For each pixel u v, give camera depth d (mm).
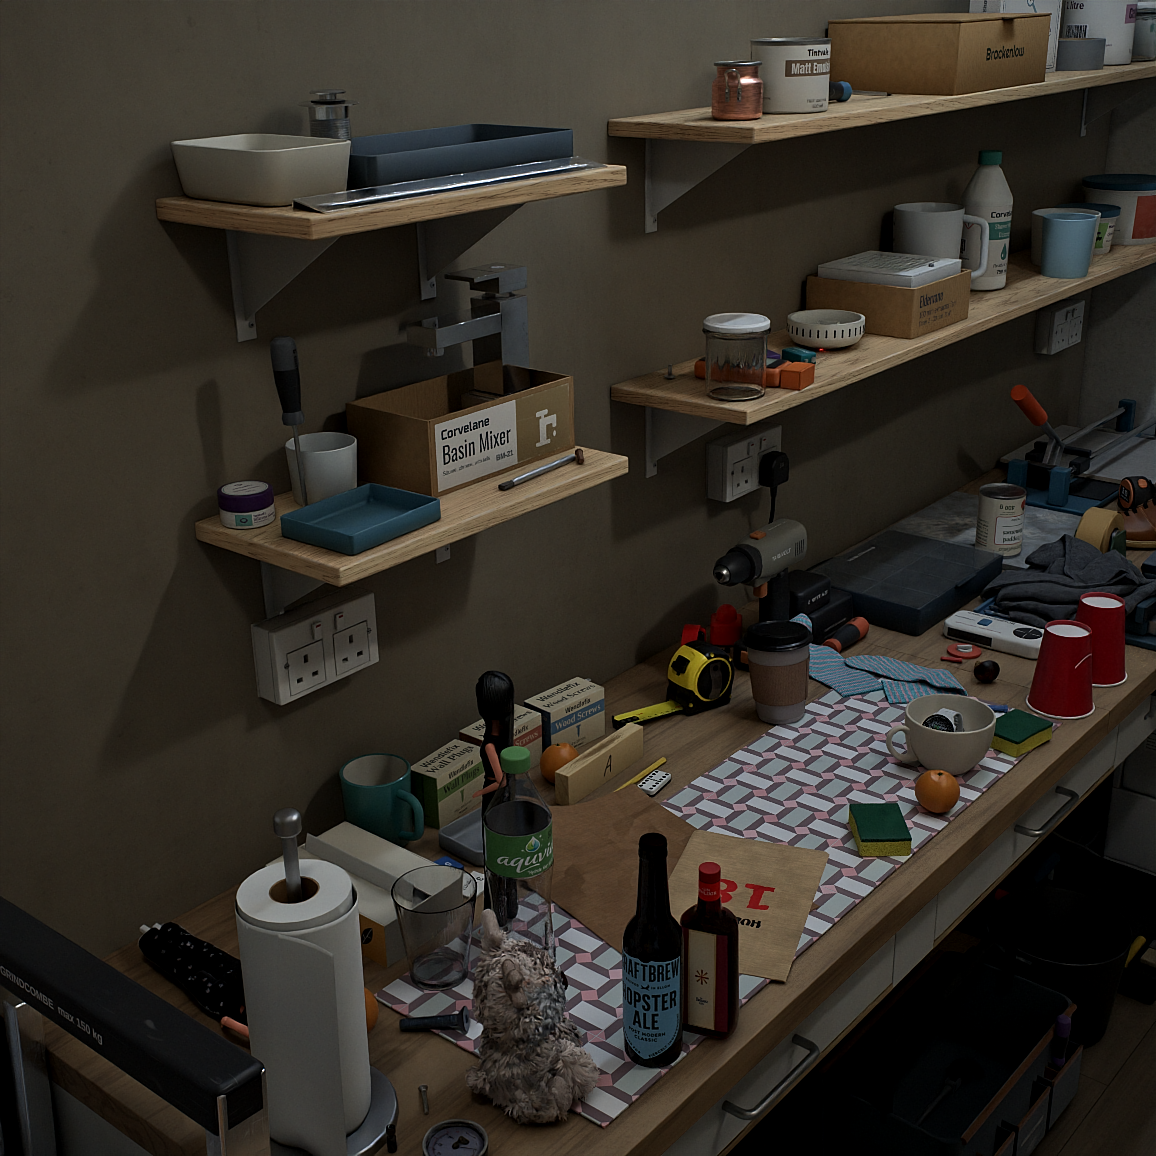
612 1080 1378
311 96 1535
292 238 1446
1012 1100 2370
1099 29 2639
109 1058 1183
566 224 1881
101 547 1462
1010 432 3083
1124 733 2225
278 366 1475
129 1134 1378
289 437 1613
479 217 1635
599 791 1874
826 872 1689
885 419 2652
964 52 2121
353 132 1588
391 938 1542
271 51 1486
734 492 2250
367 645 1720
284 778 1719
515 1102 1328
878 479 2682
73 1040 1452
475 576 1897
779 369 1985
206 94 1440
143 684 1537
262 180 1337
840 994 1645
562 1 1787
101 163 1371
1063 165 2988
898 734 1991
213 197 1389
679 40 1973
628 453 2089
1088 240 2627
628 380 2045
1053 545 2453
